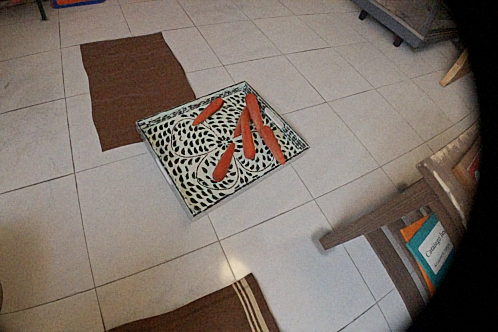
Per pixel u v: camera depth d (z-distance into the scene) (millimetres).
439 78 1250
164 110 892
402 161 864
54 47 1061
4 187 673
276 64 1123
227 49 1155
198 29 1234
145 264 601
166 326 518
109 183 717
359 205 745
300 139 813
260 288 590
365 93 1072
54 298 531
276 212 711
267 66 1108
